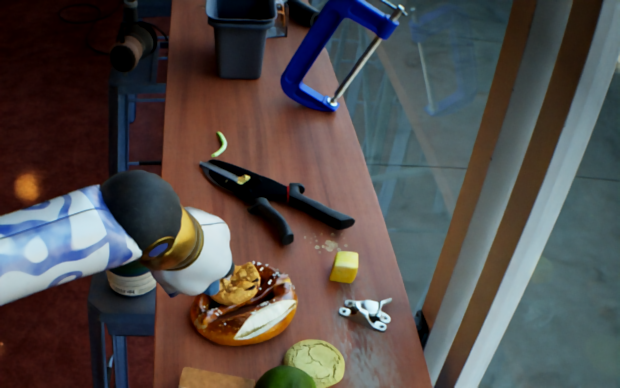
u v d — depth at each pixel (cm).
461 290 84.4
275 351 83.9
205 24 143.6
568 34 52.2
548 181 61.0
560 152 58.2
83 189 50.1
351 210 102.0
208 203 101.6
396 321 87.9
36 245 45.9
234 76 125.9
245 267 87.1
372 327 86.6
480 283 77.8
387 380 81.7
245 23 115.4
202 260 64.4
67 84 330.4
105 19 384.8
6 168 282.5
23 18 388.2
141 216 50.6
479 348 81.2
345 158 110.9
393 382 81.5
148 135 300.3
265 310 84.1
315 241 97.1
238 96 122.5
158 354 82.9
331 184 106.0
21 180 277.0
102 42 363.1
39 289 48.1
